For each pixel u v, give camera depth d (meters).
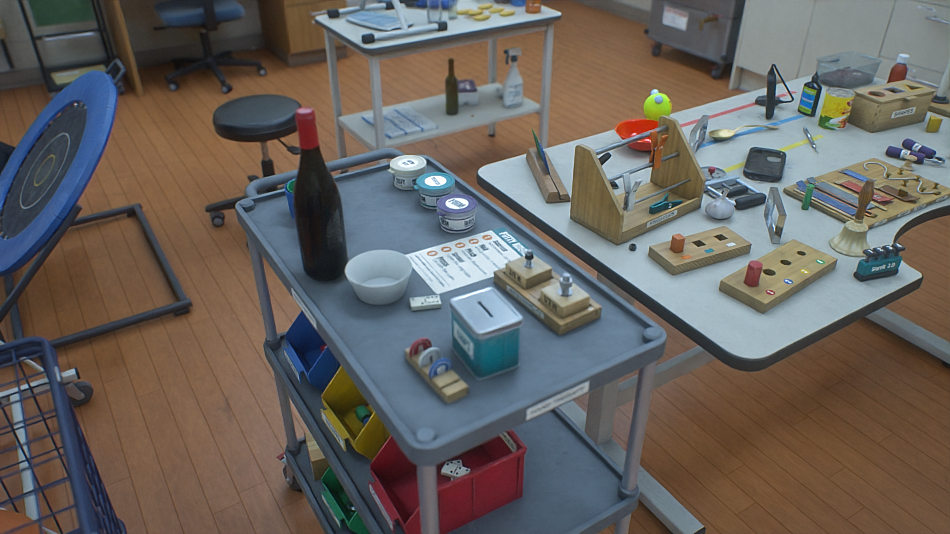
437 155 3.749
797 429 2.164
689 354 2.122
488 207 1.502
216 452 2.089
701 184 1.696
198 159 3.706
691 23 4.697
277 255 1.336
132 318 2.540
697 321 1.370
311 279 1.292
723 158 1.963
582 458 1.419
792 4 4.026
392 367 1.098
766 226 1.663
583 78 4.721
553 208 1.734
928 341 2.413
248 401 2.260
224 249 2.994
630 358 1.100
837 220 1.686
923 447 2.108
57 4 4.140
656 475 2.020
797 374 2.364
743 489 1.981
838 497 1.960
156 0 4.761
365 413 1.477
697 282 1.477
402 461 1.354
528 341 1.149
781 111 2.241
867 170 1.870
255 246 1.543
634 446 1.264
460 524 1.285
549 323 1.175
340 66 4.917
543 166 1.854
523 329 1.174
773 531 1.871
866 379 2.345
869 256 1.447
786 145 2.032
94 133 2.352
